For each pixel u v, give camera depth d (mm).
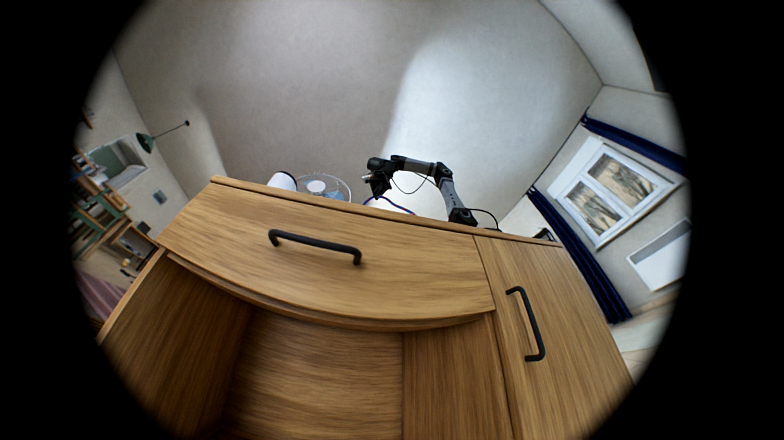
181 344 109
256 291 135
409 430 187
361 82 1402
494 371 123
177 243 122
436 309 172
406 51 1140
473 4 682
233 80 1188
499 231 332
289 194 254
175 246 118
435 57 1151
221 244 154
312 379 290
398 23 935
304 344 365
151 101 951
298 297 148
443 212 2761
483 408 100
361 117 1697
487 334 168
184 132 1533
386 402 276
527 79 1069
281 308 151
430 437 131
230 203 204
